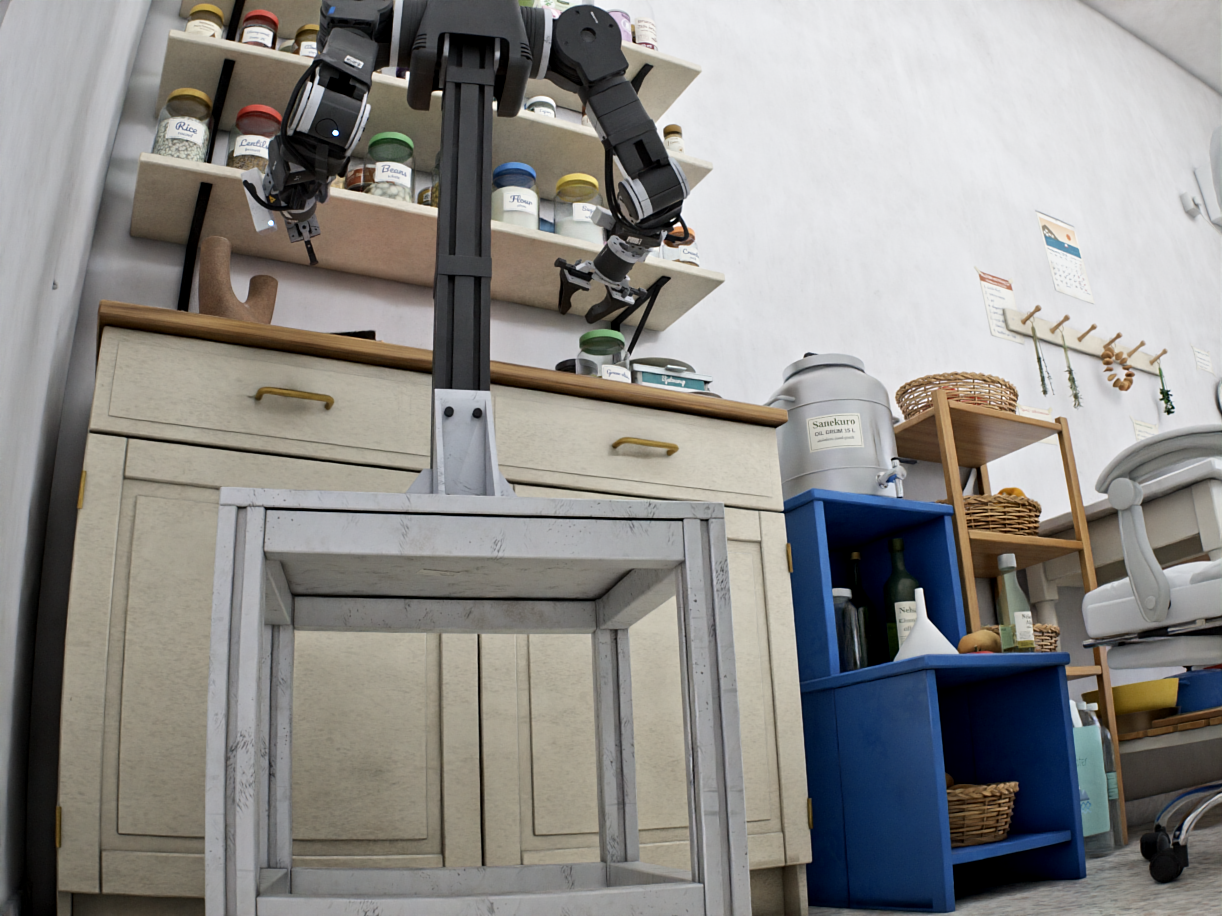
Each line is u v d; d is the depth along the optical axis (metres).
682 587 0.908
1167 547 2.342
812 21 2.882
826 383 1.975
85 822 1.080
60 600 1.466
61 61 0.813
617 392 1.618
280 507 0.828
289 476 1.350
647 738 1.474
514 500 0.876
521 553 0.863
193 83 1.716
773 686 1.607
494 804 1.331
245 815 0.735
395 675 1.332
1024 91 3.379
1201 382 3.335
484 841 1.309
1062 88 3.548
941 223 2.833
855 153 2.748
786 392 2.019
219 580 0.793
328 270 1.879
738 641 1.604
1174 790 2.565
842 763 1.646
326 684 1.284
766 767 1.552
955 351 2.666
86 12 0.901
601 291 2.013
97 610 1.172
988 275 2.859
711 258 2.347
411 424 1.459
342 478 1.385
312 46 1.762
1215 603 1.400
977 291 2.807
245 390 1.357
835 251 2.564
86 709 1.126
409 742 1.310
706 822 0.816
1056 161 3.312
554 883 1.109
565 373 1.582
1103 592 1.608
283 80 1.738
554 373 1.573
